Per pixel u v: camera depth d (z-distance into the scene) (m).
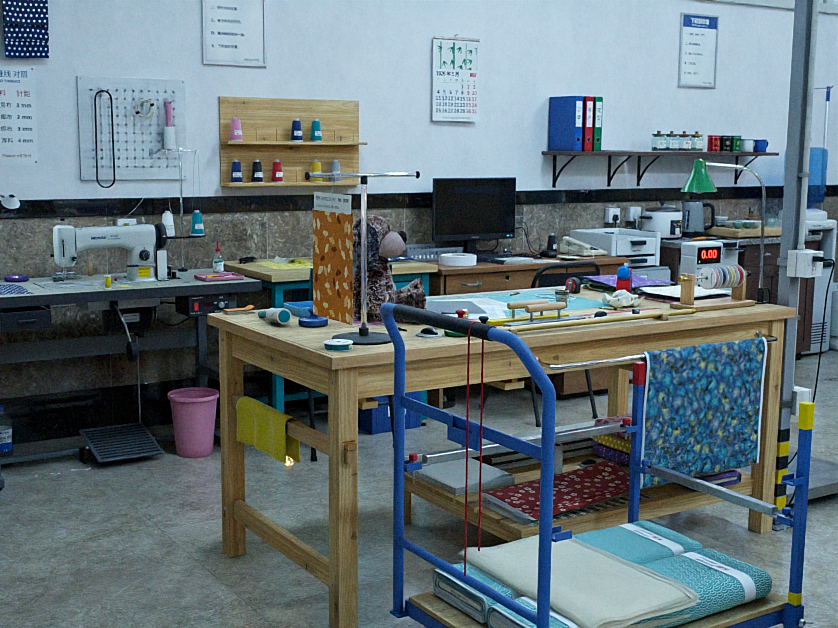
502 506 3.511
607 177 6.680
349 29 5.633
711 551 3.022
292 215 5.577
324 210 3.061
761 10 7.196
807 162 3.787
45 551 3.693
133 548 3.727
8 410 4.952
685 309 3.591
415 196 5.938
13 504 4.166
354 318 3.506
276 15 5.413
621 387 4.494
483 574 2.850
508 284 5.595
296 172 5.511
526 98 6.283
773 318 3.771
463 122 6.076
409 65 5.848
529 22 6.225
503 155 6.249
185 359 5.373
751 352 3.637
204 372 5.075
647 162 6.838
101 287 4.505
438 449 4.967
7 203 4.466
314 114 5.576
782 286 3.887
